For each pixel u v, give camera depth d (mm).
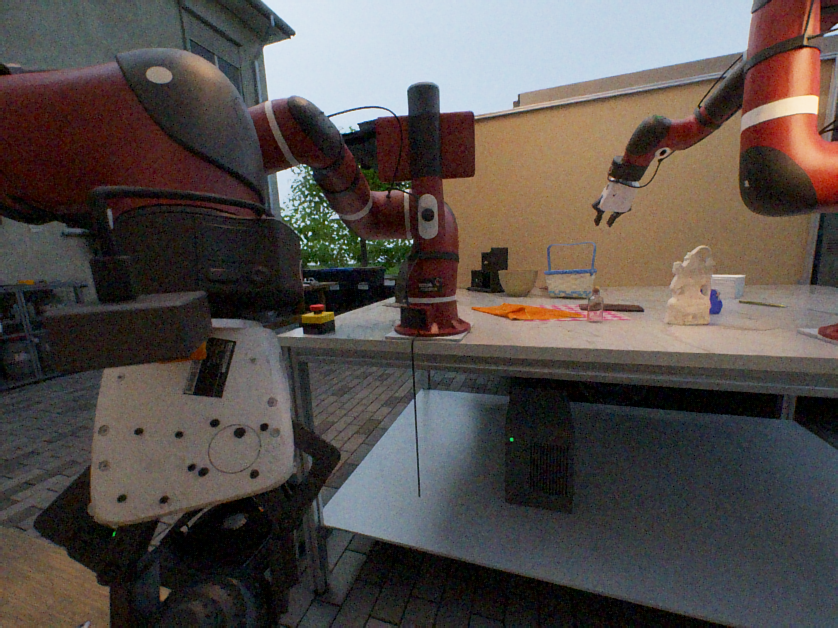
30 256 3797
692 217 1688
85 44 4236
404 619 1056
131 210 197
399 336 881
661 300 1314
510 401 1303
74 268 4161
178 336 132
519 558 979
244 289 208
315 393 2878
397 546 1323
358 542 1349
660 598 851
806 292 1348
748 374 658
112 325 125
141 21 4830
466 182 1998
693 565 934
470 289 1942
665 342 749
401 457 1497
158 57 210
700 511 1121
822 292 1331
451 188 2030
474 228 2028
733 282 1261
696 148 1637
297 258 237
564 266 1909
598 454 1454
